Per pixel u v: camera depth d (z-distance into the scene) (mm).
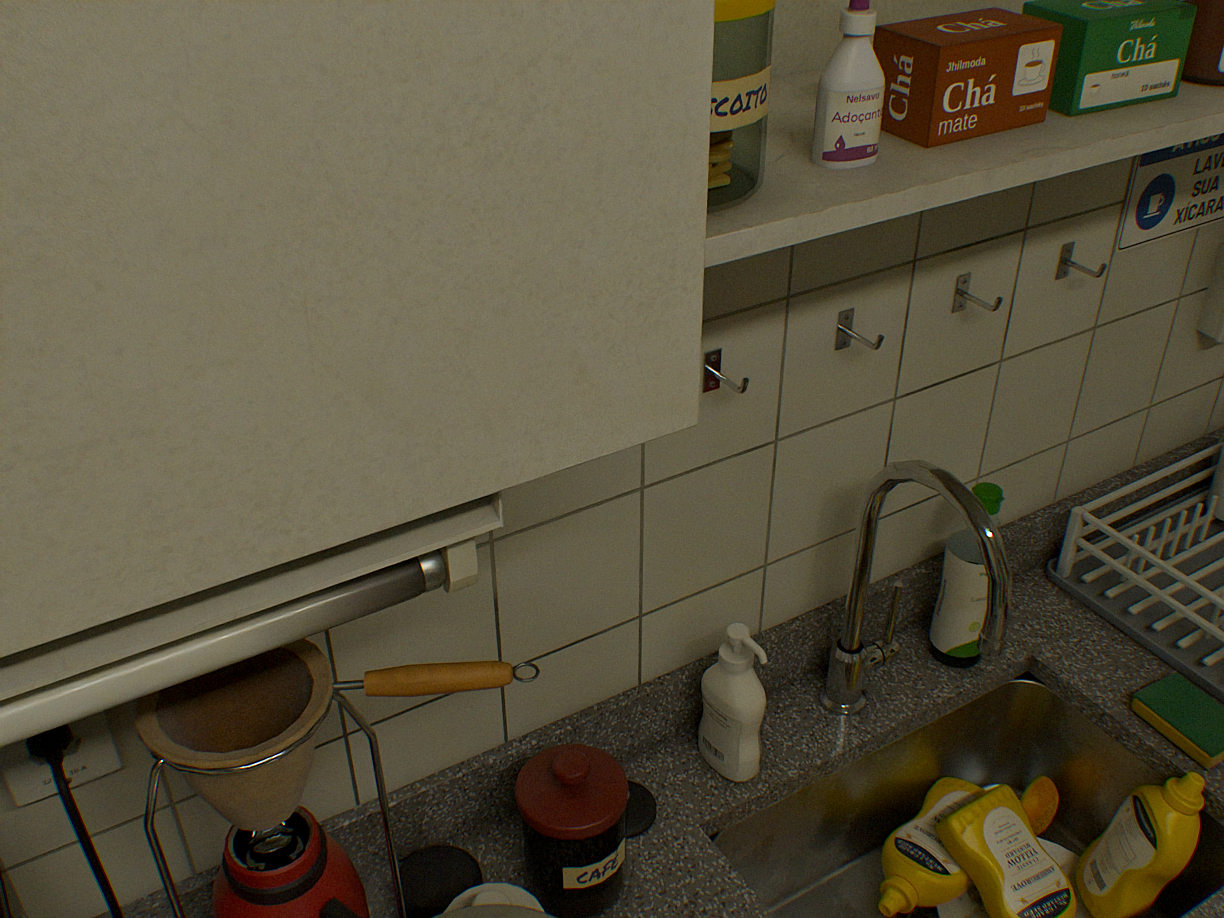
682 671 1226
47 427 422
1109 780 1303
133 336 423
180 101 393
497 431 530
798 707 1293
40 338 406
